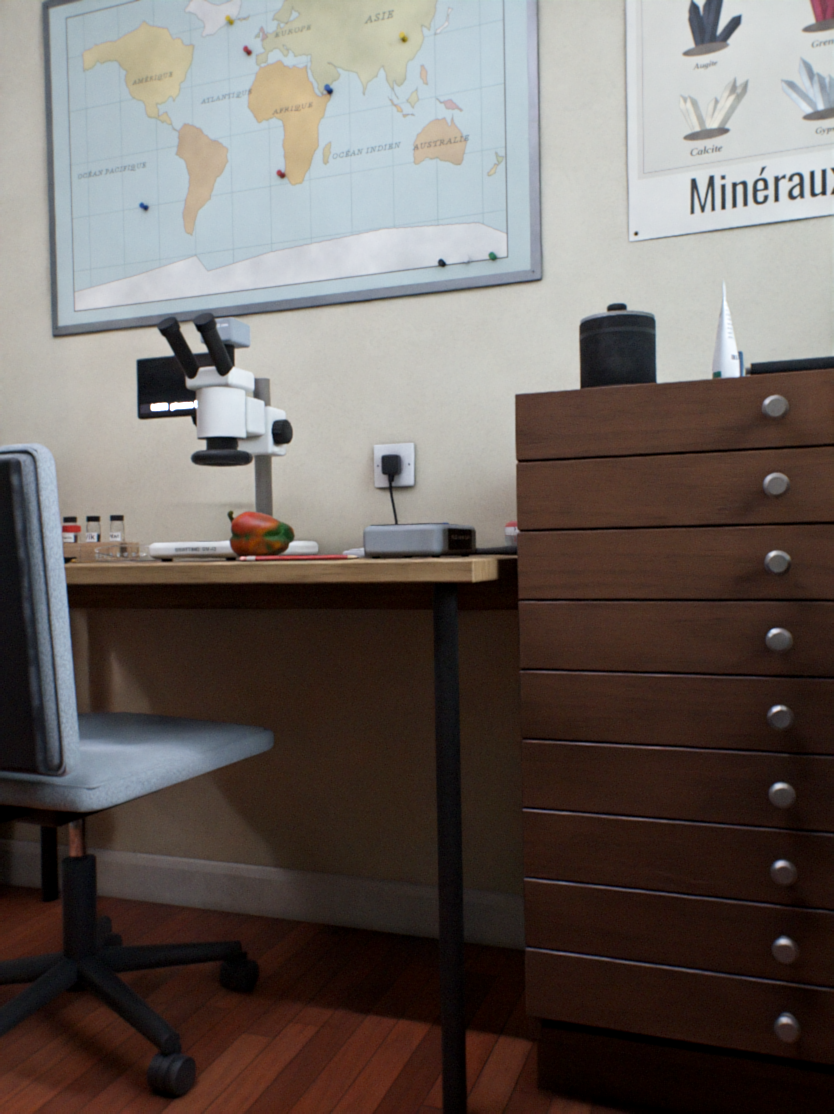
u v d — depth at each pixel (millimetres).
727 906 1161
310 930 1860
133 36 2022
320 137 1877
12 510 1150
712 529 1161
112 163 2045
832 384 1113
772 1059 1175
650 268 1671
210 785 1992
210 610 1987
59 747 1199
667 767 1183
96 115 2057
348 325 1870
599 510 1208
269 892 1932
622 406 1196
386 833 1856
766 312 1606
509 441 1762
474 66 1767
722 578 1158
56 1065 1392
